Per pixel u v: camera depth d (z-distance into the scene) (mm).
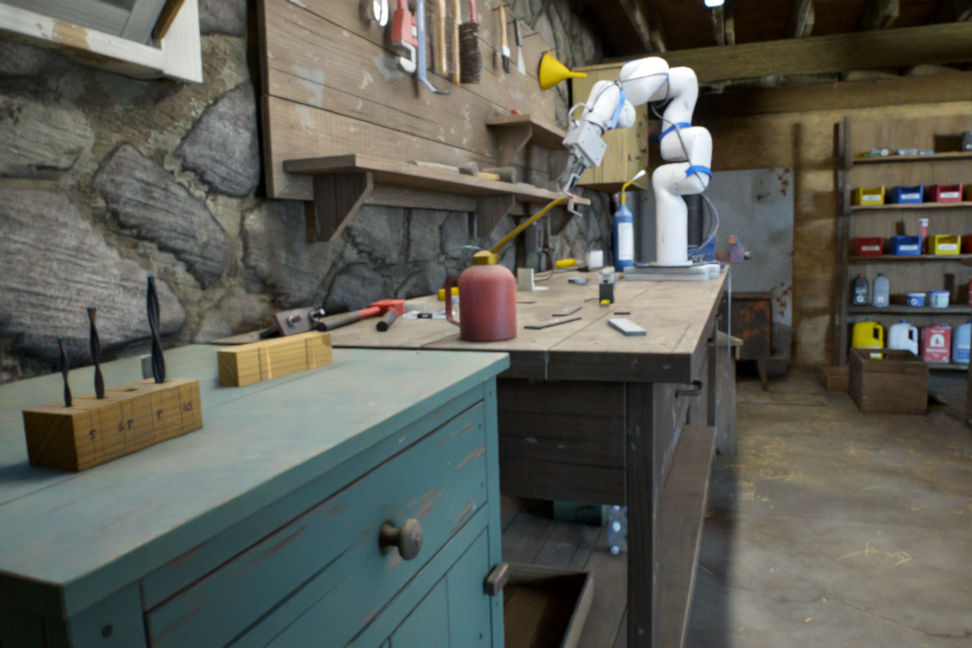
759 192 5205
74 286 891
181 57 1030
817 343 5225
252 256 1235
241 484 435
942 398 4101
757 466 3128
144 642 370
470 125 2122
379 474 616
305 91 1323
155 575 378
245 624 448
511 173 2109
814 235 5138
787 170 5120
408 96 1729
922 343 4808
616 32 4366
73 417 462
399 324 1257
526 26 2650
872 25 3657
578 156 1853
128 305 974
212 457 493
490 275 1000
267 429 565
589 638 1484
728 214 5299
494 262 1020
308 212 1382
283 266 1313
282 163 1261
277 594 480
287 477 466
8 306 809
